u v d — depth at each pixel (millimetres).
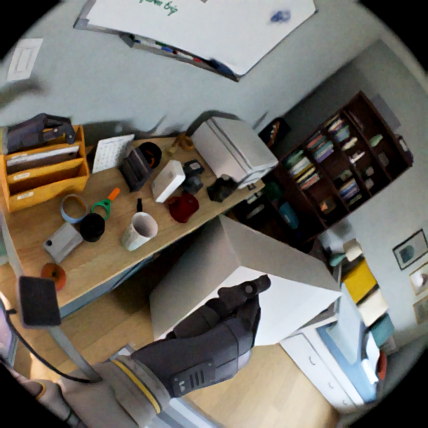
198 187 962
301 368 1869
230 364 170
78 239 561
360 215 2186
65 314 864
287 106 1993
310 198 2272
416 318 1892
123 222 712
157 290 1397
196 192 998
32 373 665
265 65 1061
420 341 1775
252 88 1247
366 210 2134
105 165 760
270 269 1061
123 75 603
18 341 721
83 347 982
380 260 2146
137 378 126
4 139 291
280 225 2707
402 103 1557
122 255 647
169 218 855
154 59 621
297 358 1861
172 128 1133
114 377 116
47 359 787
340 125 1826
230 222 1195
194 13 496
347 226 2299
